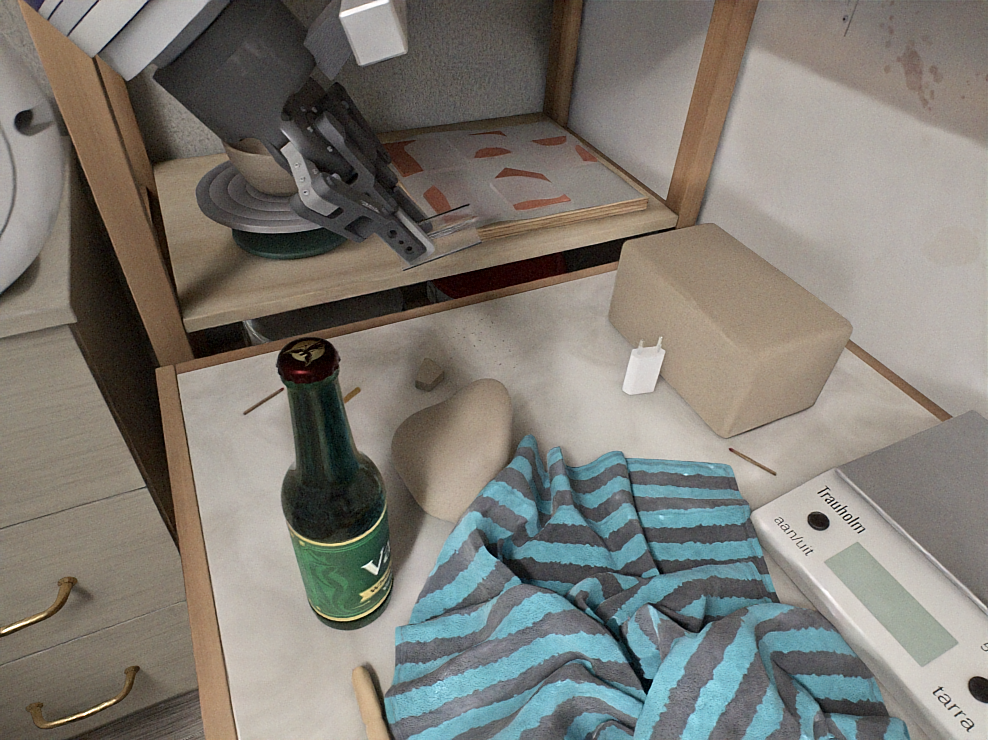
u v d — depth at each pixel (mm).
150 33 288
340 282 723
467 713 403
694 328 591
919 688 415
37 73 812
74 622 867
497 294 758
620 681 397
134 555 838
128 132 851
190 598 462
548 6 1042
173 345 673
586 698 395
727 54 748
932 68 597
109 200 560
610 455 562
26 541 749
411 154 921
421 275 756
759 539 514
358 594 419
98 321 752
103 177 547
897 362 703
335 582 403
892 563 471
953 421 568
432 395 626
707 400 600
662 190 983
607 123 1066
